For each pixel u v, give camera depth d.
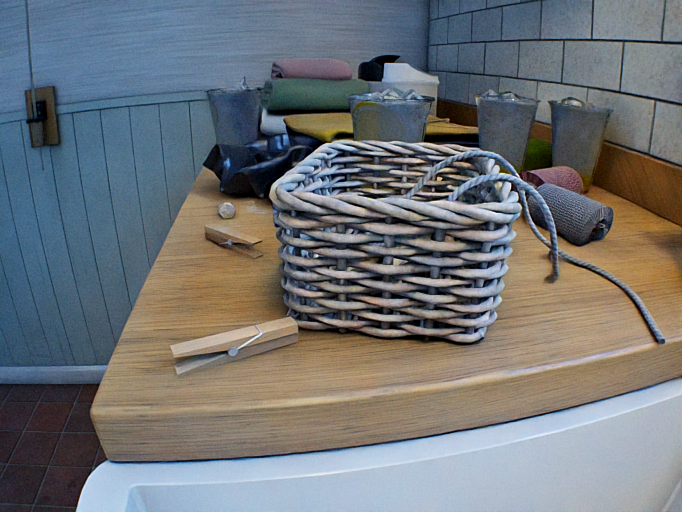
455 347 0.270
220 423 0.225
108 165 1.296
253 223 0.475
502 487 0.266
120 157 1.294
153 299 0.323
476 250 0.350
